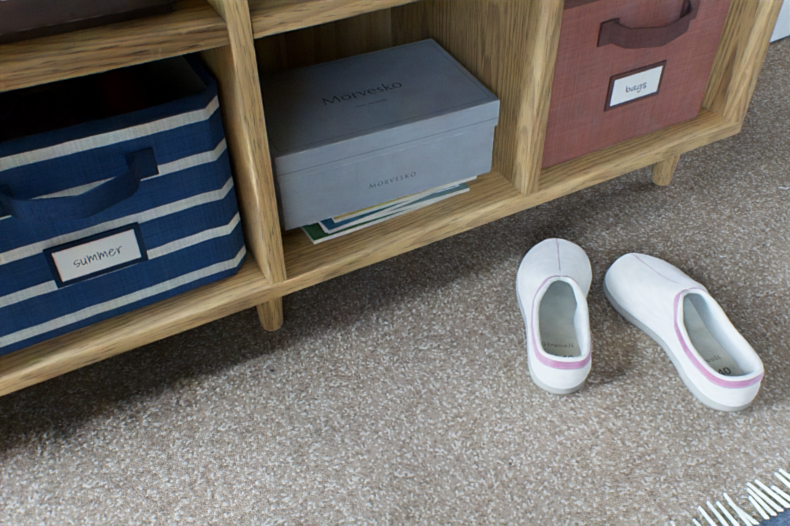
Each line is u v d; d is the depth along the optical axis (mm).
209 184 874
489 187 1105
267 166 856
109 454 930
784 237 1211
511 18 986
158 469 914
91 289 879
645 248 1194
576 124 1106
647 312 1047
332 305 1108
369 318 1088
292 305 1108
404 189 1035
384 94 1022
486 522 860
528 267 1089
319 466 913
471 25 1072
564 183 1111
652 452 926
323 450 929
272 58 1222
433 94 1021
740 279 1142
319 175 962
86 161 791
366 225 1039
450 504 876
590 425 953
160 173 837
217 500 883
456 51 1129
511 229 1230
